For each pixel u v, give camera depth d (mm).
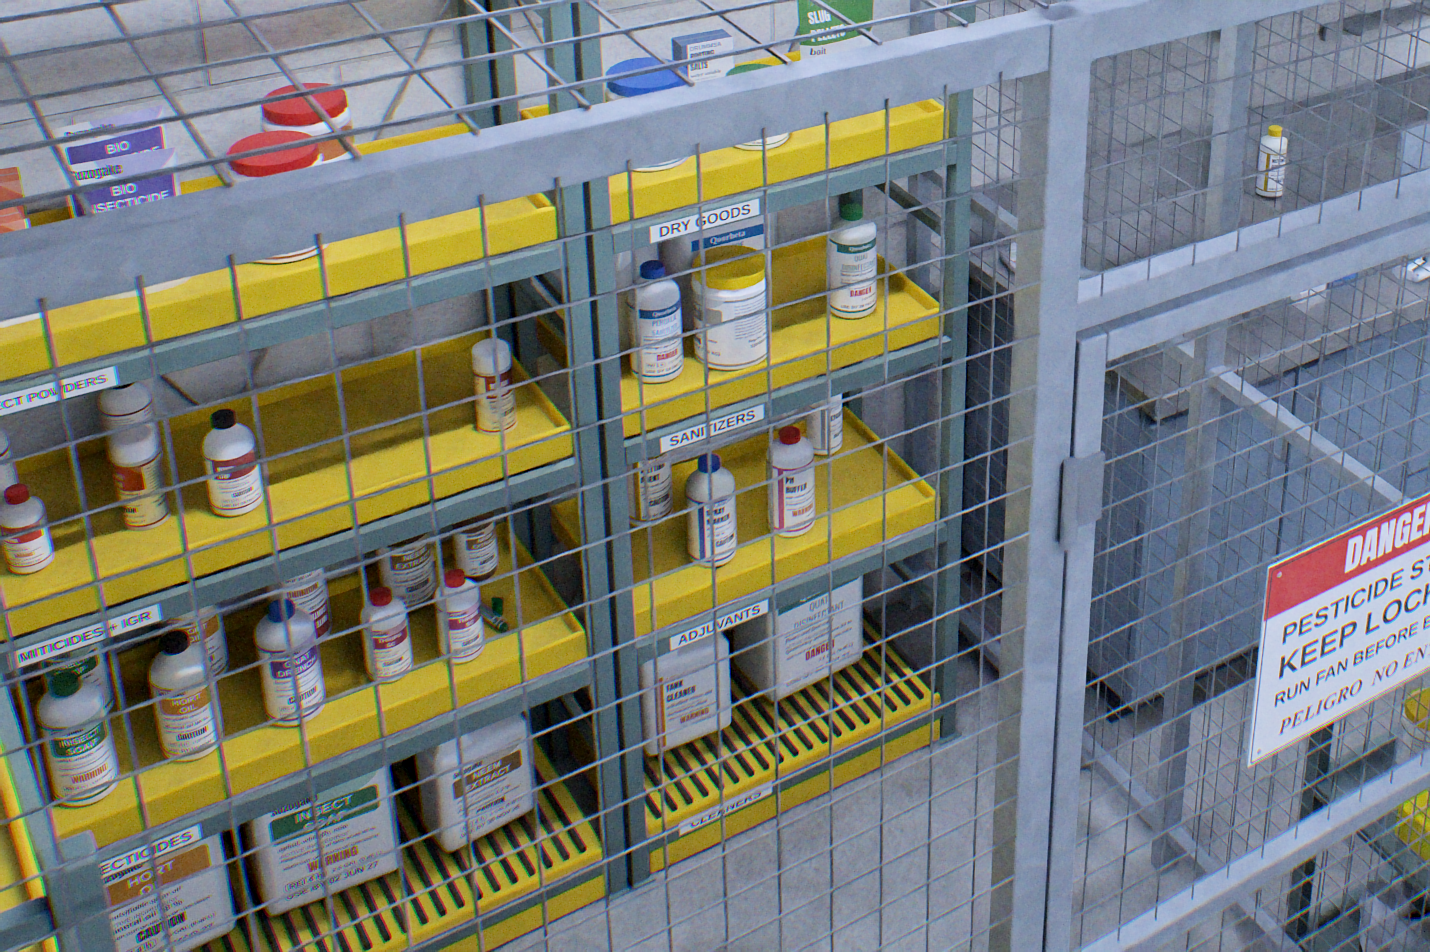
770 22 3669
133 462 2886
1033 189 1516
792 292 3712
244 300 2778
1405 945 3224
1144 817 3771
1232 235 1700
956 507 3825
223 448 2925
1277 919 3523
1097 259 4193
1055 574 1675
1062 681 1741
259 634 3102
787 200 3292
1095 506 1671
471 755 3468
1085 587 1712
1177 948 3590
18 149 1148
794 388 3465
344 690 3254
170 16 2981
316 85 3076
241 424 3205
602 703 3440
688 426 3336
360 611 3440
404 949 3364
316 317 2834
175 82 3022
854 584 3956
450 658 1313
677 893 3640
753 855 3736
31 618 2753
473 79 3285
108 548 2891
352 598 3471
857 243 3561
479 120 3320
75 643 2784
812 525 3731
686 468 3874
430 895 3442
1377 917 3431
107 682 3158
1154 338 1648
